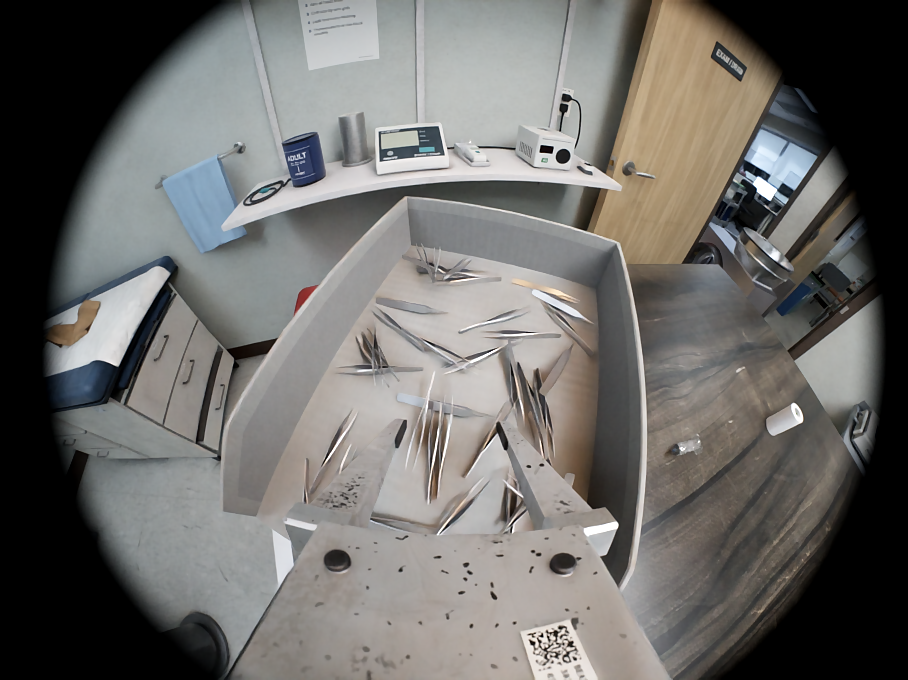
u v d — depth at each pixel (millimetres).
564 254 292
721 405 379
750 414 364
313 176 592
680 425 360
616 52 524
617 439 166
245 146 567
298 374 193
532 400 225
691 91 507
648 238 1124
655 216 1010
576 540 53
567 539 54
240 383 1251
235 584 649
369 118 653
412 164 602
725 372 425
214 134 485
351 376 231
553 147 633
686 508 279
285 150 506
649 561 241
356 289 251
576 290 308
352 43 436
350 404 216
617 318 226
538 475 109
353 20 380
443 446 200
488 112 717
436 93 633
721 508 268
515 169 664
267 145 600
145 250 635
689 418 367
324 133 646
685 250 1266
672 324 495
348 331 257
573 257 291
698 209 1006
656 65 448
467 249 328
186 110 383
